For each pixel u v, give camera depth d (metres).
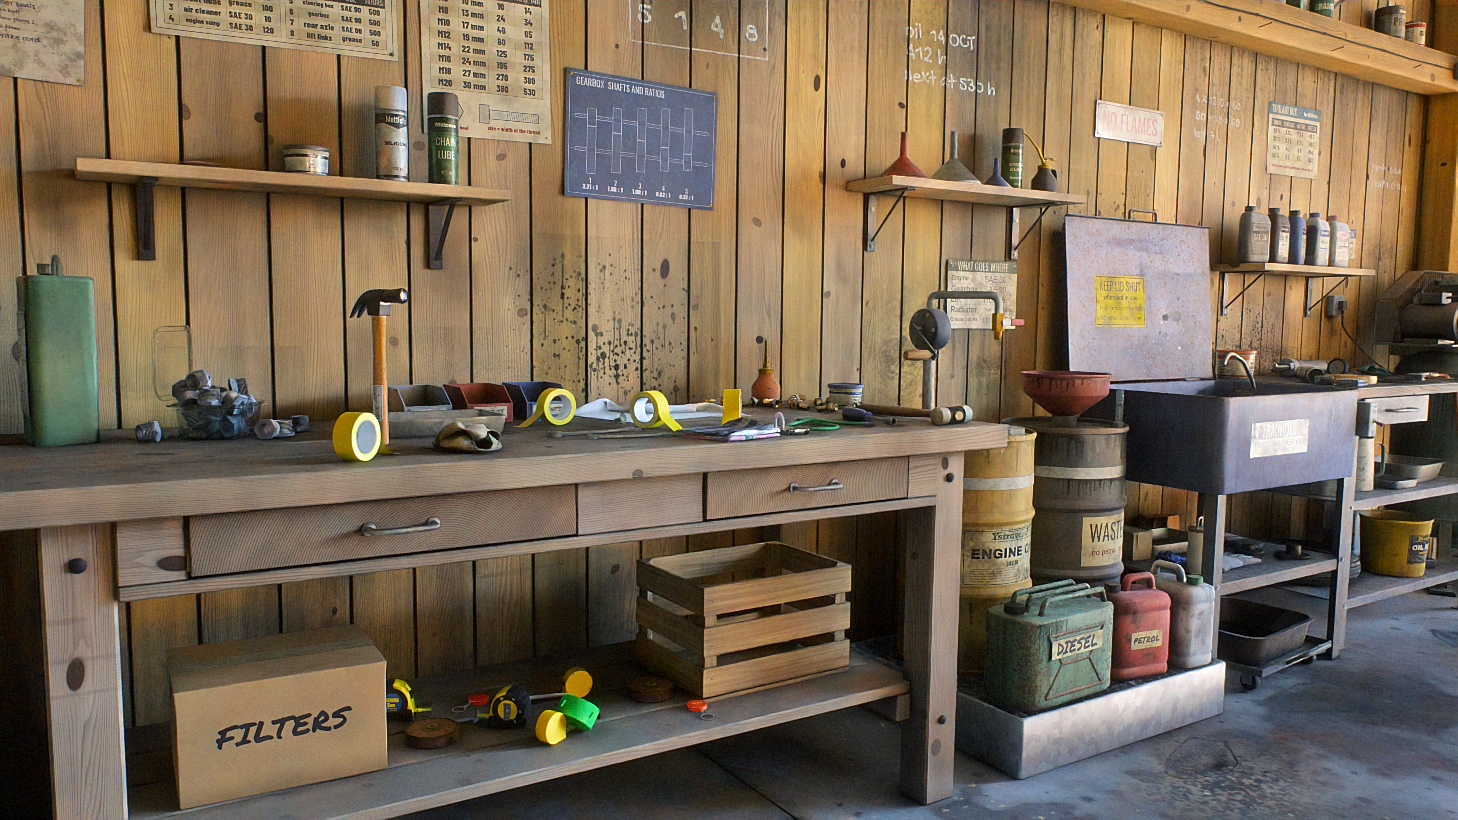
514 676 2.369
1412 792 2.443
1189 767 2.570
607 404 2.508
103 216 2.006
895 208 3.060
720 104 2.714
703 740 2.076
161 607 2.118
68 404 1.797
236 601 2.192
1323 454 3.237
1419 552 3.812
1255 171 3.999
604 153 2.547
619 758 1.976
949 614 2.338
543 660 2.480
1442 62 4.427
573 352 2.555
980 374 3.304
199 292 2.105
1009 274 3.328
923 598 2.325
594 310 2.575
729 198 2.753
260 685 1.762
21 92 1.920
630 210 2.603
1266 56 3.973
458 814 2.289
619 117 2.560
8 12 1.895
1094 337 3.431
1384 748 2.694
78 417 1.808
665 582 2.329
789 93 2.825
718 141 2.720
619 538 1.865
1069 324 3.365
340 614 2.309
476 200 2.268
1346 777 2.521
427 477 1.630
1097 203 3.531
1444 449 4.202
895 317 3.096
